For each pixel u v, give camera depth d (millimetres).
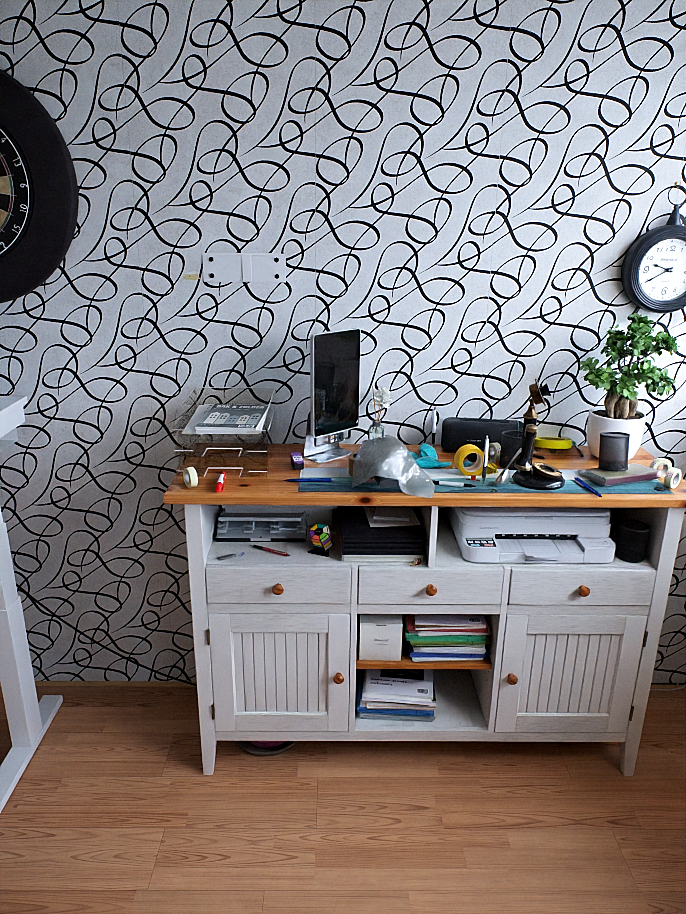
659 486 1906
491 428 2108
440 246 2061
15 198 1968
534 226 2043
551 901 1774
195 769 2182
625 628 1990
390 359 2175
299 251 2063
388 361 2177
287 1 1847
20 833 1952
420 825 1991
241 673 2045
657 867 1870
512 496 1831
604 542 1961
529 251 2067
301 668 2040
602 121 1950
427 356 2173
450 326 2142
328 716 2089
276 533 2090
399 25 1867
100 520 2357
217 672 2033
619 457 1925
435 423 2146
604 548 1930
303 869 1854
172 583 2440
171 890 1793
